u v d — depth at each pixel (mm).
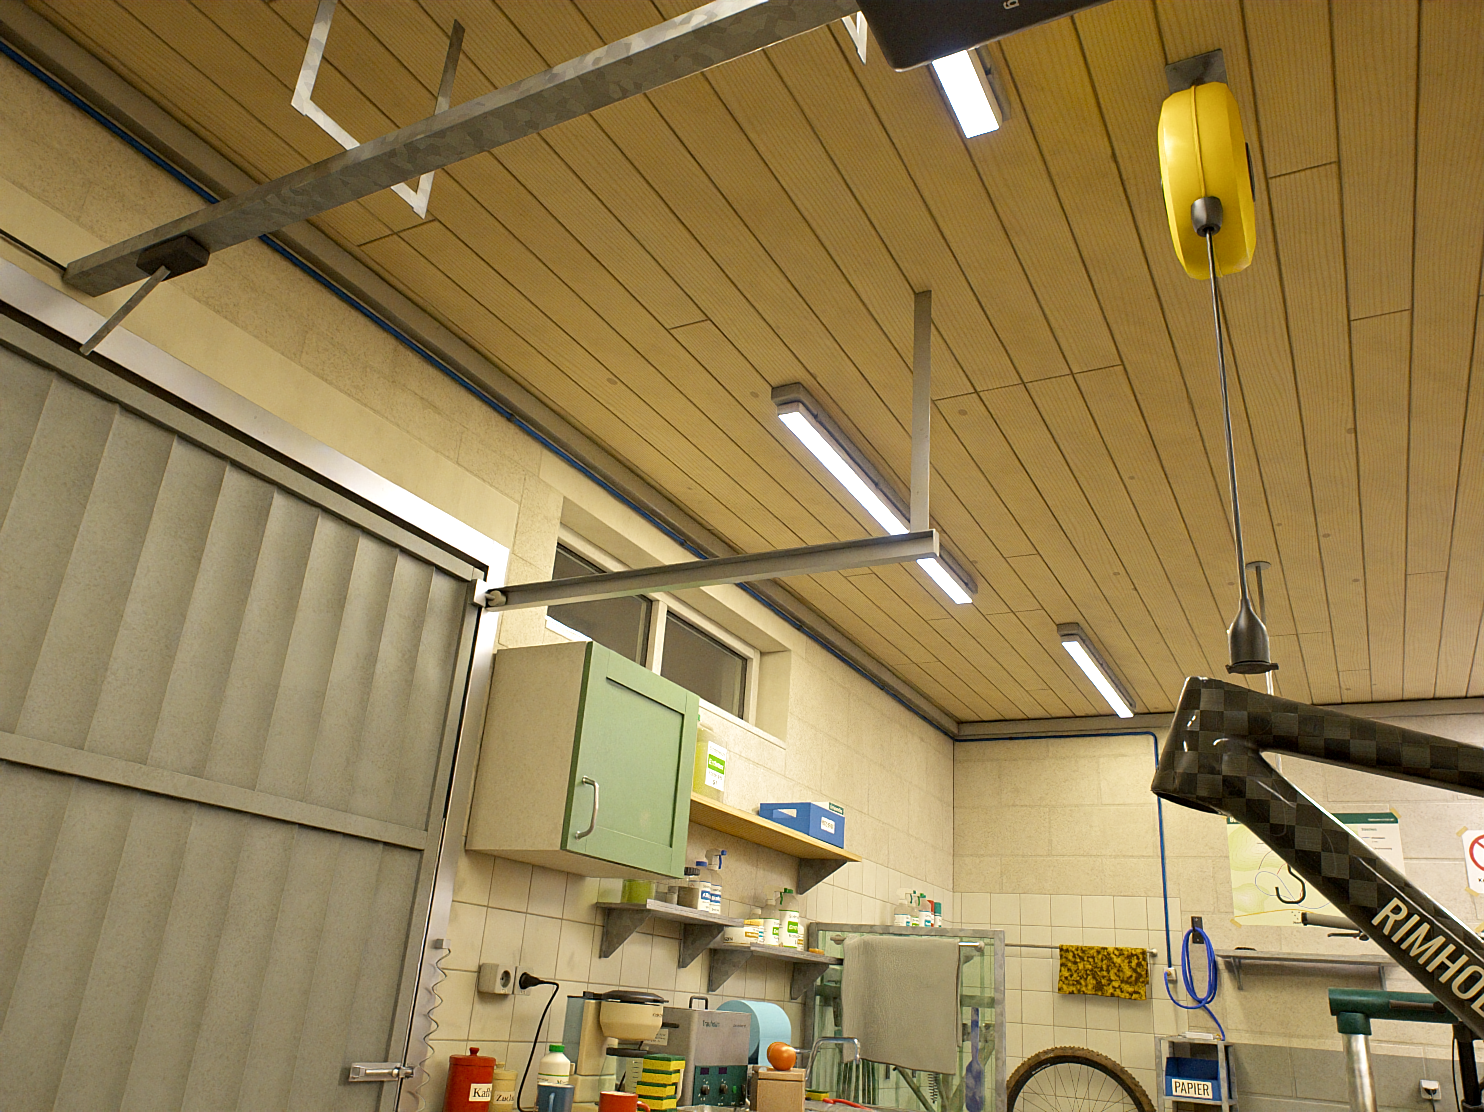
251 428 2216
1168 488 3297
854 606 4455
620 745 2765
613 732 2745
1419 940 846
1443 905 4736
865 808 4858
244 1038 2072
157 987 1939
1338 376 2686
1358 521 3406
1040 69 1896
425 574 2627
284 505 2293
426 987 2454
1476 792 878
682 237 2385
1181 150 1696
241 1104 2054
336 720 2347
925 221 2278
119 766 1901
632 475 3438
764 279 2501
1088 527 3594
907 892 4887
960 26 1249
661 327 2711
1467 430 2870
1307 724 941
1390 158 2023
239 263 2291
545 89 1450
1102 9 1776
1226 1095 4544
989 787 5852
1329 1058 4735
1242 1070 4869
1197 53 1841
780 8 1305
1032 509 3501
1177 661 4791
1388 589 3882
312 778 2277
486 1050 2658
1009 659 4942
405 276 2595
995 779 5851
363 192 1668
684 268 2485
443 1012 2551
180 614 2054
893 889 5036
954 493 3446
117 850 1899
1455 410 2786
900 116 2019
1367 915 870
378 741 2442
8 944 1736
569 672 2699
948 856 5749
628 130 2103
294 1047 2161
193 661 2071
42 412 1867
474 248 2476
